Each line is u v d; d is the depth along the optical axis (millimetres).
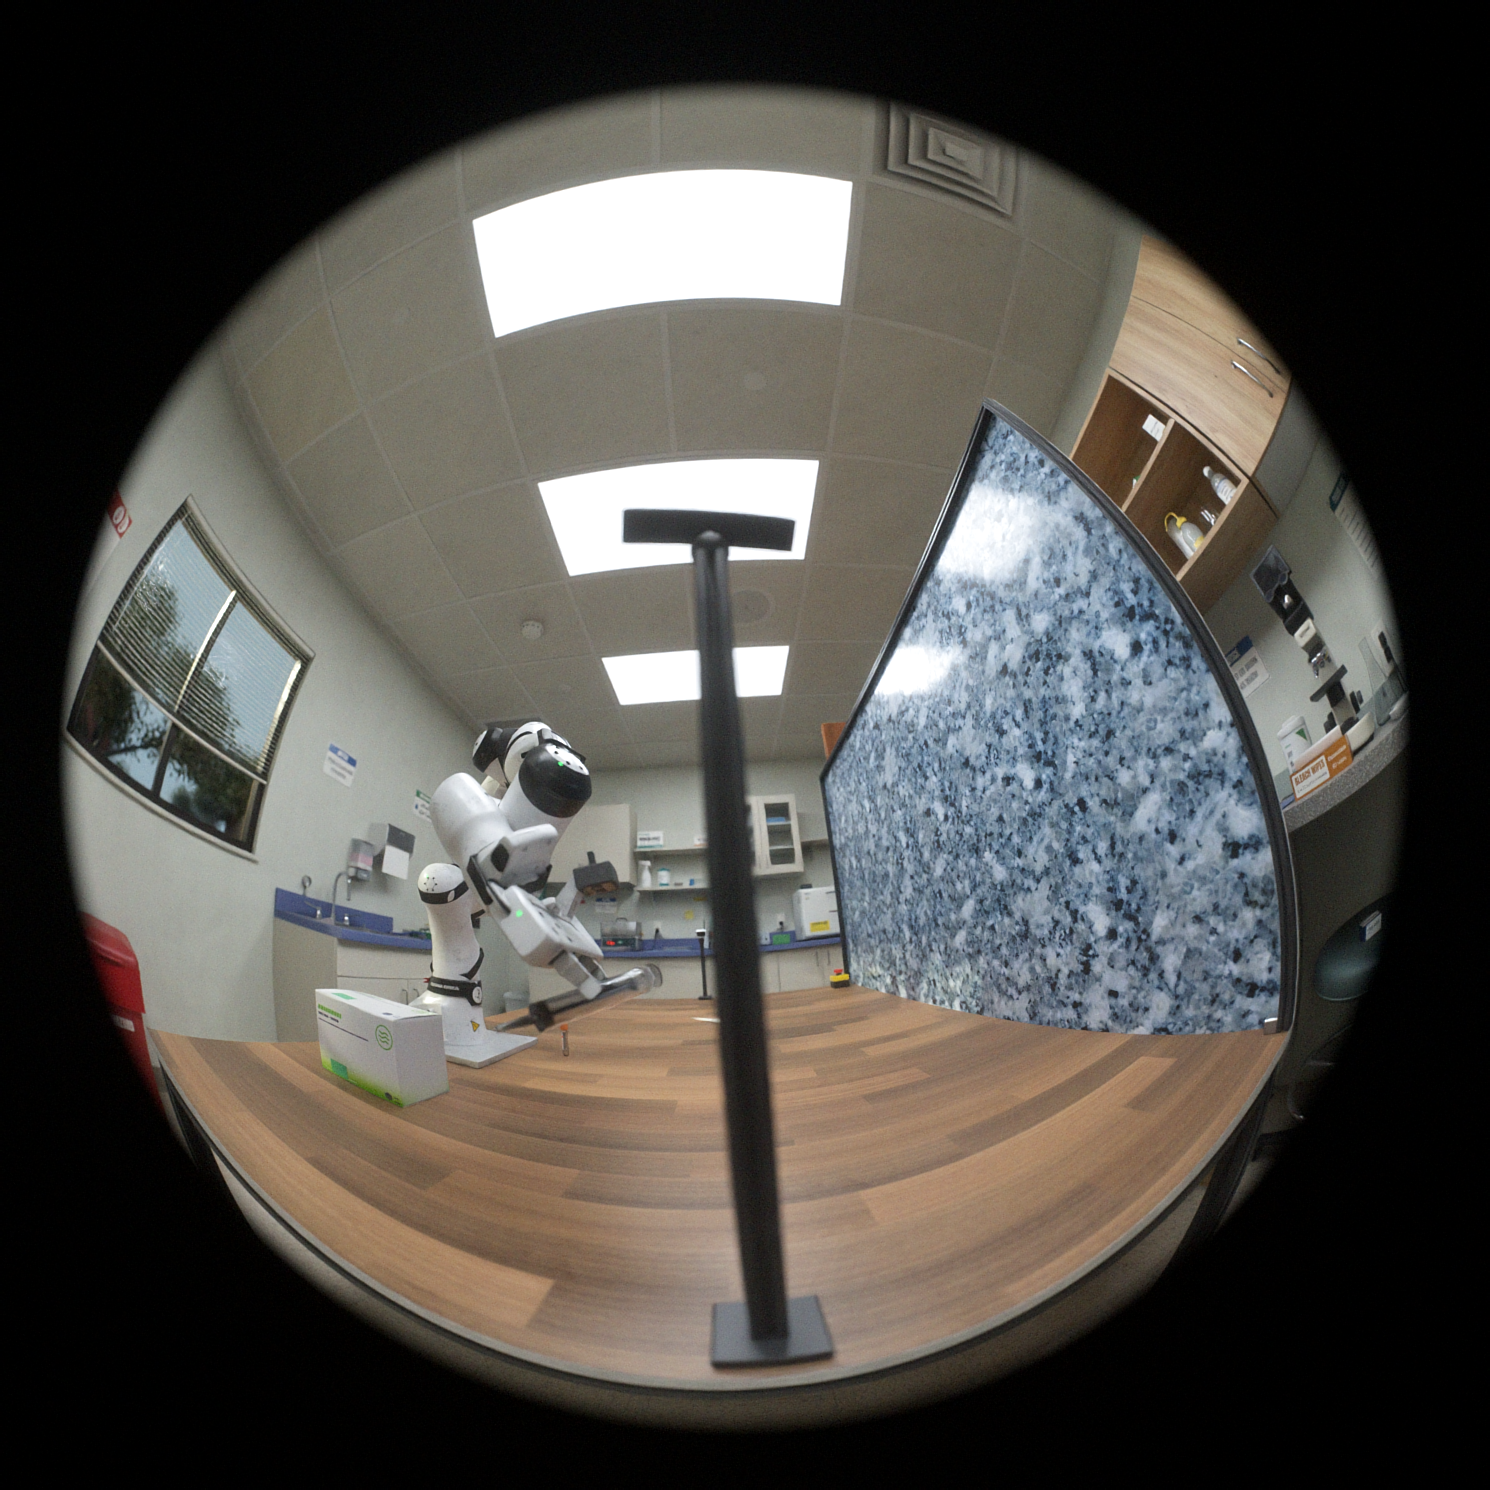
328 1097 205
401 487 1144
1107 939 393
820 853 3620
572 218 375
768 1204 102
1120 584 353
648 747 3606
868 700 1387
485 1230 121
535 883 408
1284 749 333
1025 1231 89
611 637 2300
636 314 785
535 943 296
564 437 1188
